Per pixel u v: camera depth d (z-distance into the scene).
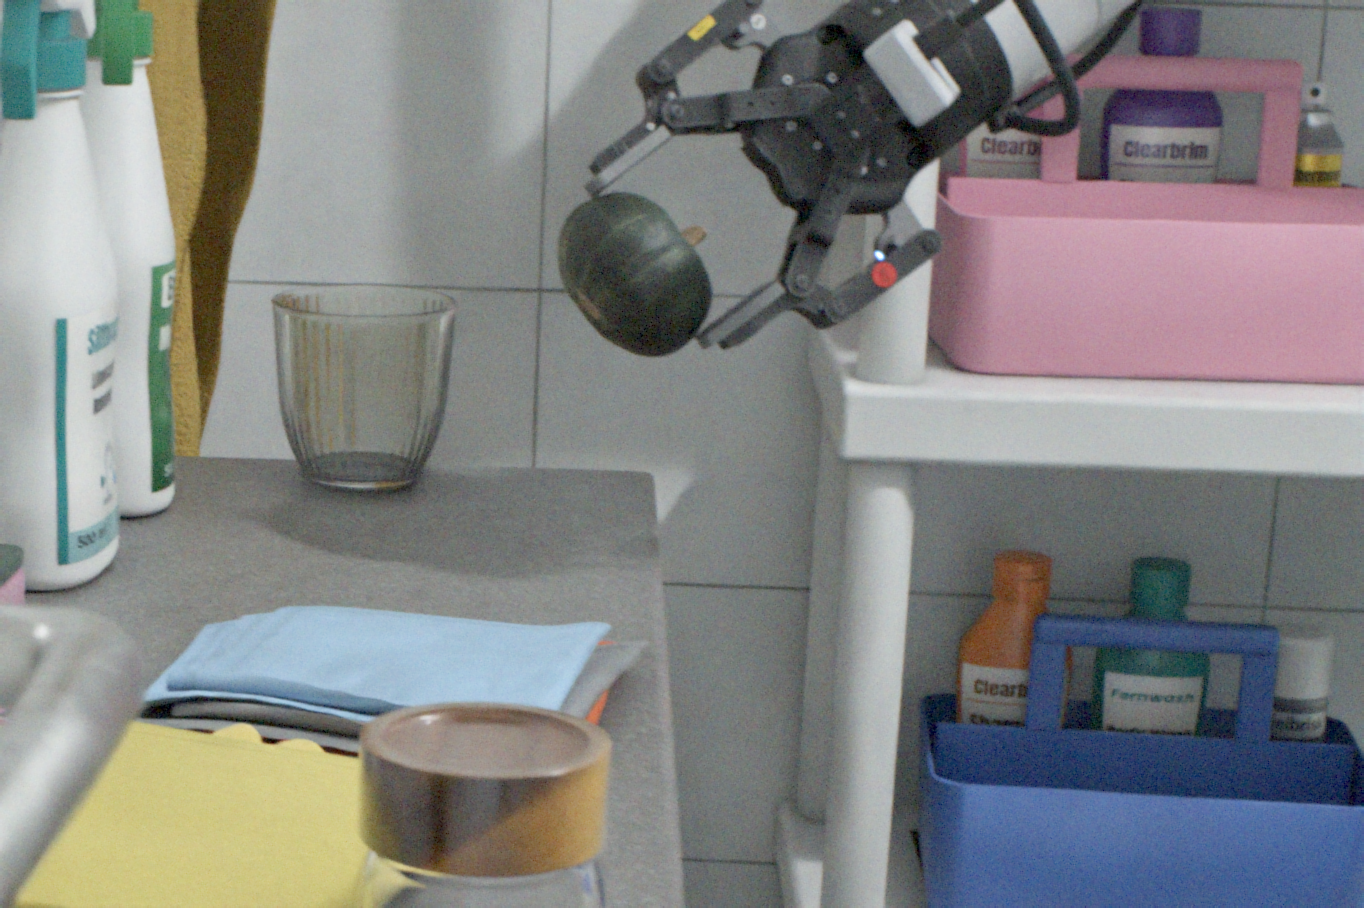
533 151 2.123
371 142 2.135
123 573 1.355
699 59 2.091
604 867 1.011
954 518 2.163
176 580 1.344
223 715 1.125
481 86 2.114
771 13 2.076
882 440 1.854
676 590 2.203
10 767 0.434
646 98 1.318
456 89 2.117
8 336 1.289
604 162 1.307
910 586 2.181
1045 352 1.871
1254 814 1.937
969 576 2.174
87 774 0.449
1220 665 2.171
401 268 2.159
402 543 1.406
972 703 2.082
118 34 1.374
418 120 2.127
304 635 1.217
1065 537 2.157
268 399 2.198
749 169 2.109
